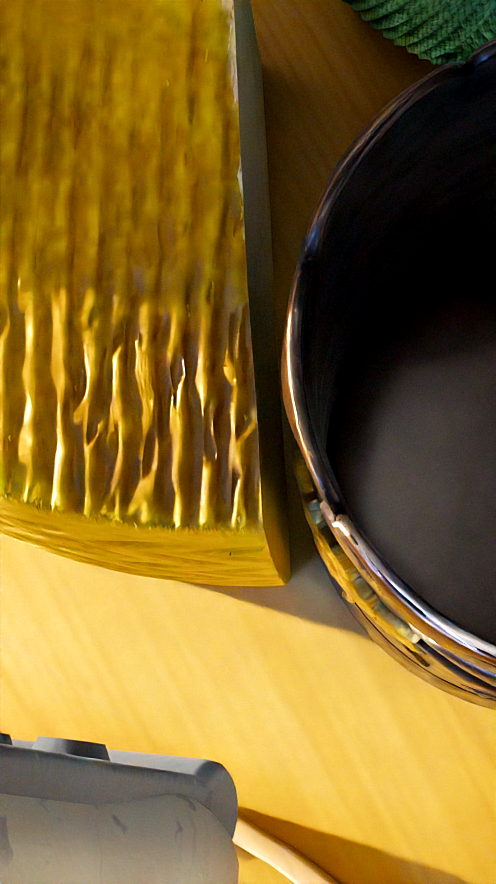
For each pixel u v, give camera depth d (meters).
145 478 0.271
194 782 0.080
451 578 0.364
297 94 0.382
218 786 0.082
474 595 0.363
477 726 0.364
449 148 0.292
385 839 0.361
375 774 0.363
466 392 0.368
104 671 0.368
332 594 0.368
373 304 0.351
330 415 0.366
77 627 0.369
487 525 0.365
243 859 0.362
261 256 0.325
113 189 0.276
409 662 0.352
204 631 0.368
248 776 0.364
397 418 0.368
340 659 0.366
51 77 0.278
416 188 0.301
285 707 0.366
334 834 0.362
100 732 0.366
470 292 0.371
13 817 0.067
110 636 0.369
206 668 0.367
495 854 0.360
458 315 0.370
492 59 0.265
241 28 0.300
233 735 0.365
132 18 0.278
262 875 0.361
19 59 0.278
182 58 0.277
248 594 0.369
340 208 0.265
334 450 0.368
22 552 0.372
